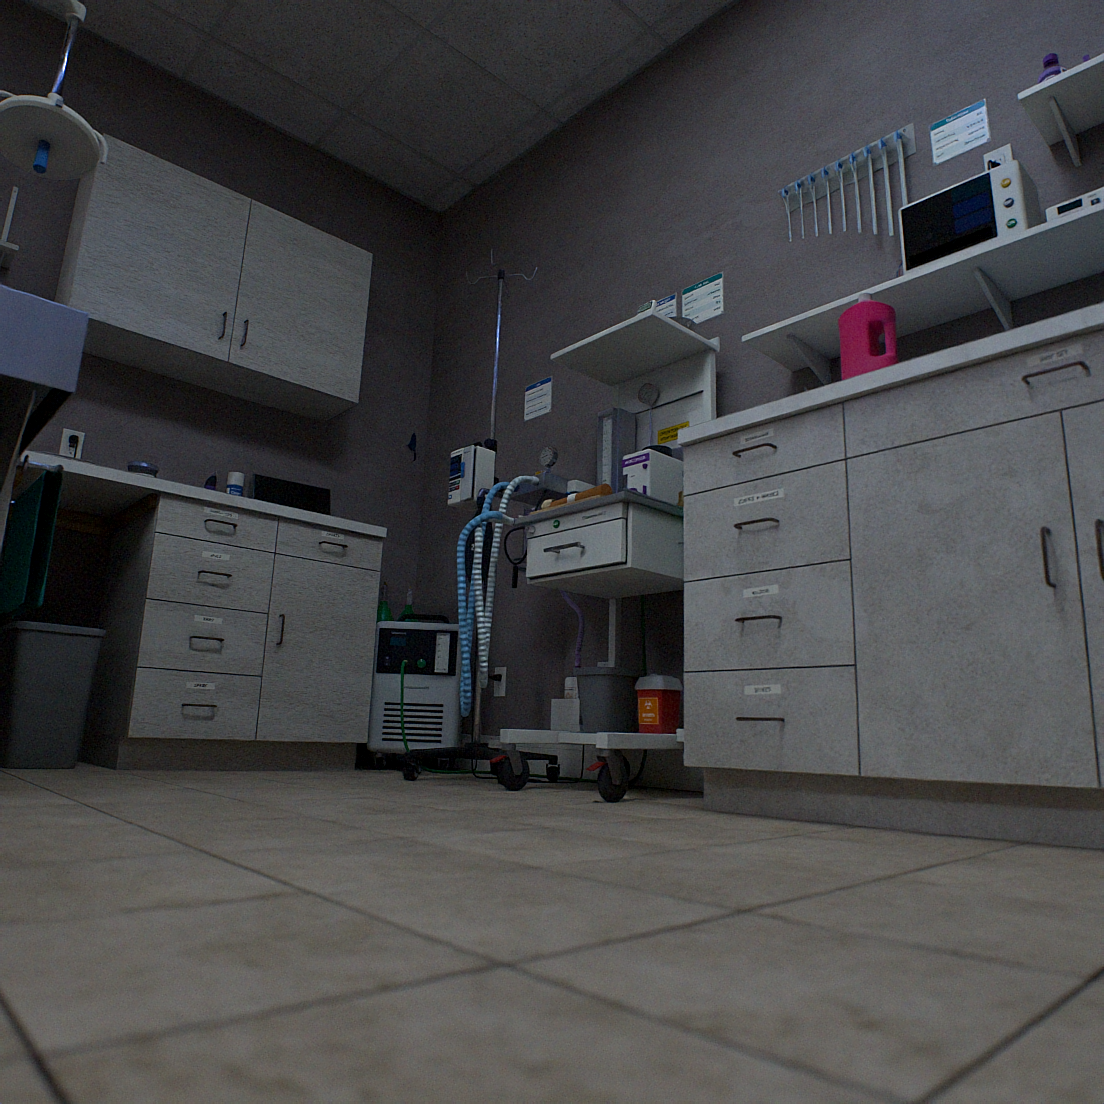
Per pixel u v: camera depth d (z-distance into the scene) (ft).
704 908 2.679
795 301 8.174
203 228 9.810
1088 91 5.931
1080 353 4.535
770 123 8.808
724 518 6.207
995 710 4.559
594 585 8.022
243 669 8.709
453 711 10.014
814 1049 1.469
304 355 10.536
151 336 9.212
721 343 8.799
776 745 5.548
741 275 8.753
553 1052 1.431
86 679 7.905
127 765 8.006
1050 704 4.355
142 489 8.285
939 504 5.003
